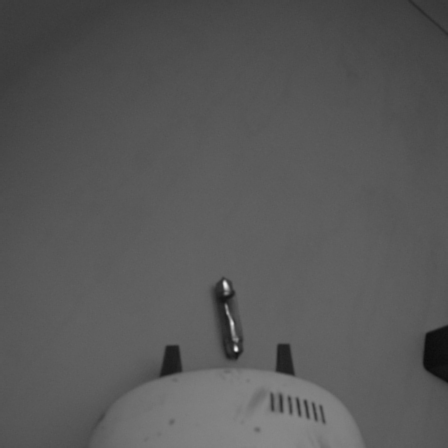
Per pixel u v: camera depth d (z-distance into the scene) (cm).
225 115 18.7
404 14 34.7
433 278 24.1
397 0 35.0
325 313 18.7
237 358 15.1
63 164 13.9
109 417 9.2
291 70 22.5
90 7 16.3
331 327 18.7
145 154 15.8
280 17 23.6
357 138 24.0
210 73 19.0
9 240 12.3
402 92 29.1
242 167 18.4
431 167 27.9
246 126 19.3
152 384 9.6
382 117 26.3
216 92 18.8
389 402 19.4
